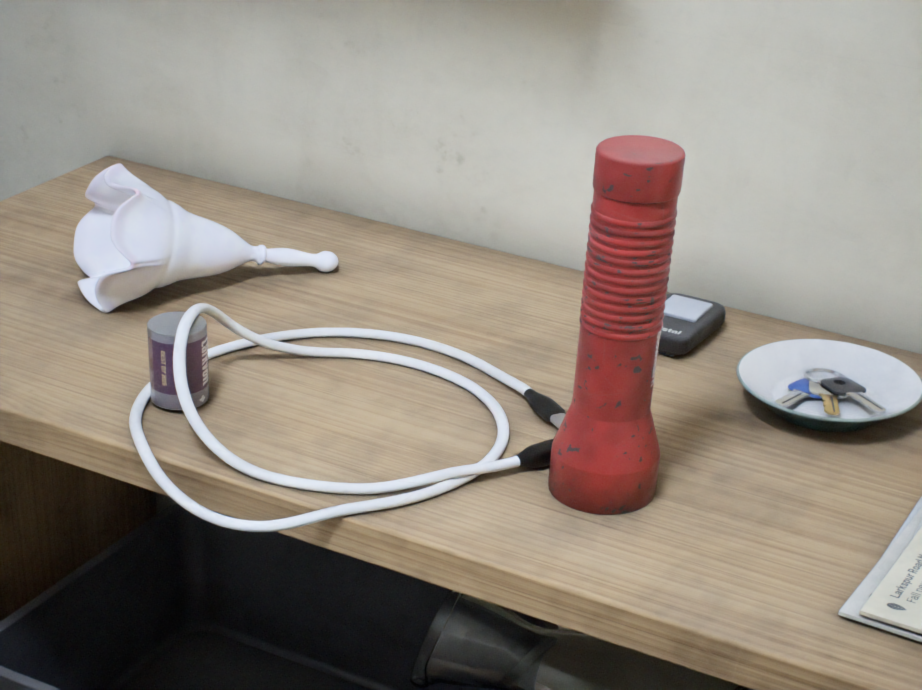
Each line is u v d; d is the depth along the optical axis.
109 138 1.410
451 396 1.082
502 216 1.268
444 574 0.942
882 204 1.127
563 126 1.210
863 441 1.055
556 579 0.912
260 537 1.468
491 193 1.263
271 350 1.126
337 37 1.262
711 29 1.125
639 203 0.873
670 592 0.906
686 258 1.214
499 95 1.222
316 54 1.277
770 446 1.044
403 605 1.424
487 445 1.031
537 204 1.250
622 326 0.912
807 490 1.002
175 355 1.003
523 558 0.928
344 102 1.286
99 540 1.531
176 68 1.344
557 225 1.250
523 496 0.983
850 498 0.996
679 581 0.915
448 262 1.259
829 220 1.150
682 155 0.874
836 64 1.097
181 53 1.335
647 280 0.899
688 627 0.881
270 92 1.313
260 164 1.350
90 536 1.517
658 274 0.902
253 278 1.221
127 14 1.341
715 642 0.876
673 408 1.081
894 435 1.063
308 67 1.286
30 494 1.424
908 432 1.067
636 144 0.884
